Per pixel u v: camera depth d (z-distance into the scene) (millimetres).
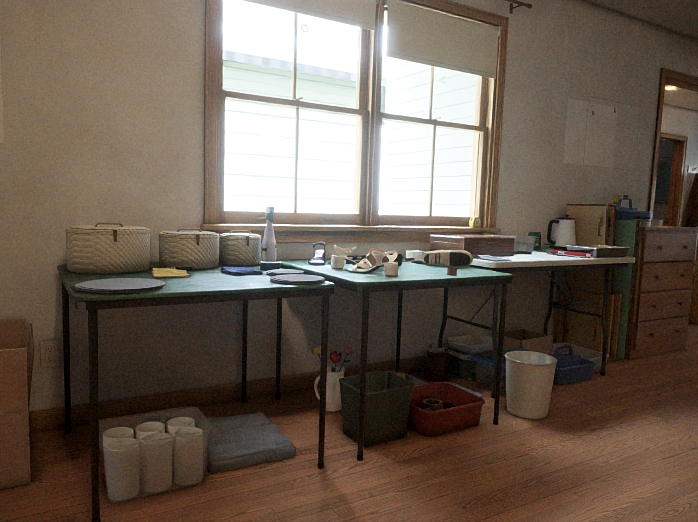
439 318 3411
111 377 2457
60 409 2358
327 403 2649
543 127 3701
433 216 3339
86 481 1932
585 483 2041
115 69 2330
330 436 2377
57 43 2212
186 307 2596
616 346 3753
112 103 2339
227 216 2681
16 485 1877
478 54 3320
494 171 3497
